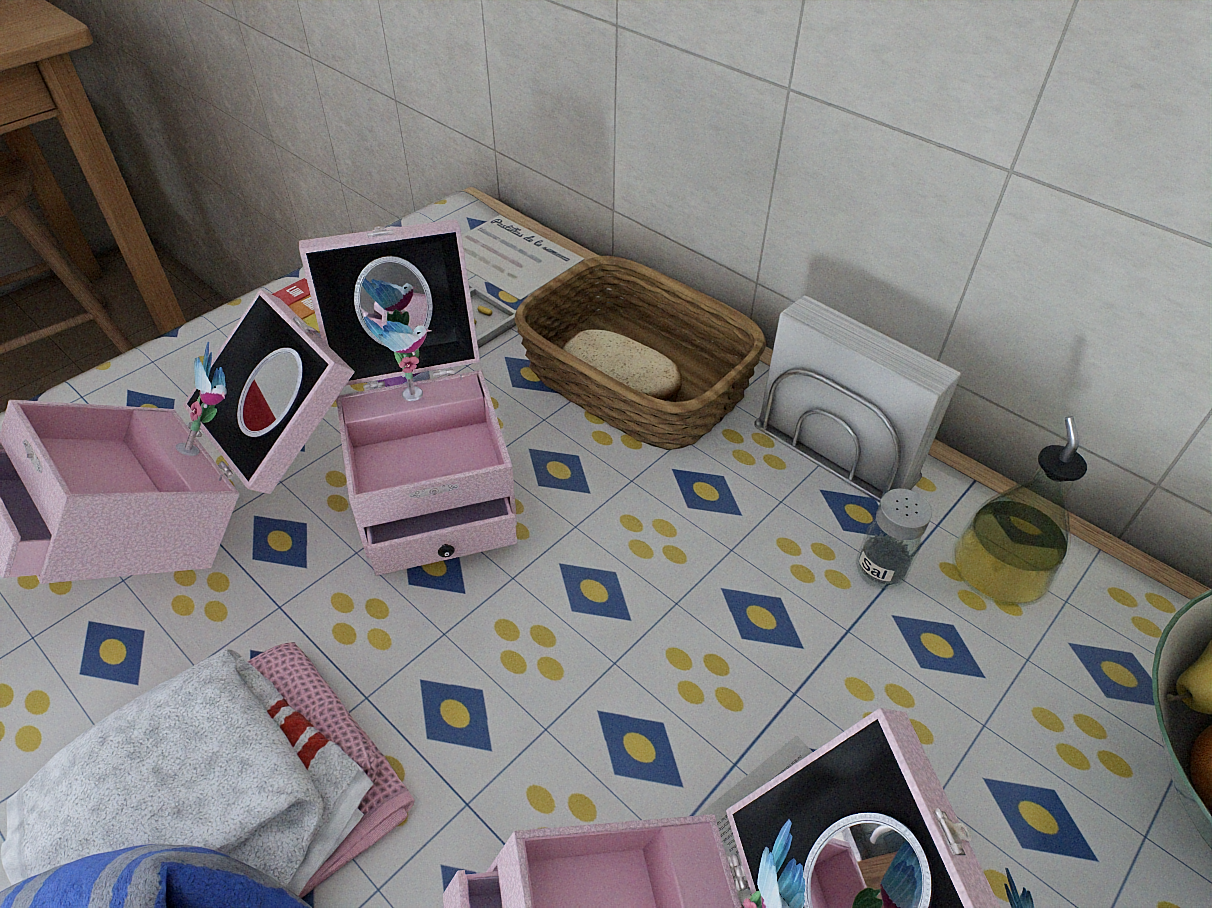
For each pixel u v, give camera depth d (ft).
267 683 1.901
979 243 2.248
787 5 2.262
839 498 2.439
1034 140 2.015
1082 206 2.020
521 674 2.048
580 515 2.385
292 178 4.939
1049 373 2.310
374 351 2.310
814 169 2.476
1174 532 2.307
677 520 2.377
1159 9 1.717
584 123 3.031
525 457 2.534
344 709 1.891
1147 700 2.021
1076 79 1.886
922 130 2.190
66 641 2.094
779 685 2.036
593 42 2.799
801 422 2.487
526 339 2.651
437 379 2.320
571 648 2.098
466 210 3.436
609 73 2.823
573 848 1.467
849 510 2.409
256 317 2.256
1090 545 2.334
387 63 3.667
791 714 1.986
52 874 1.538
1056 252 2.121
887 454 2.346
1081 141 1.946
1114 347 2.149
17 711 1.967
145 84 5.737
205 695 1.781
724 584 2.232
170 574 2.233
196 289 7.154
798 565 2.277
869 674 2.059
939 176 2.225
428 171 3.902
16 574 1.813
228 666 1.844
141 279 5.787
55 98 4.882
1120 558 2.308
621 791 1.859
